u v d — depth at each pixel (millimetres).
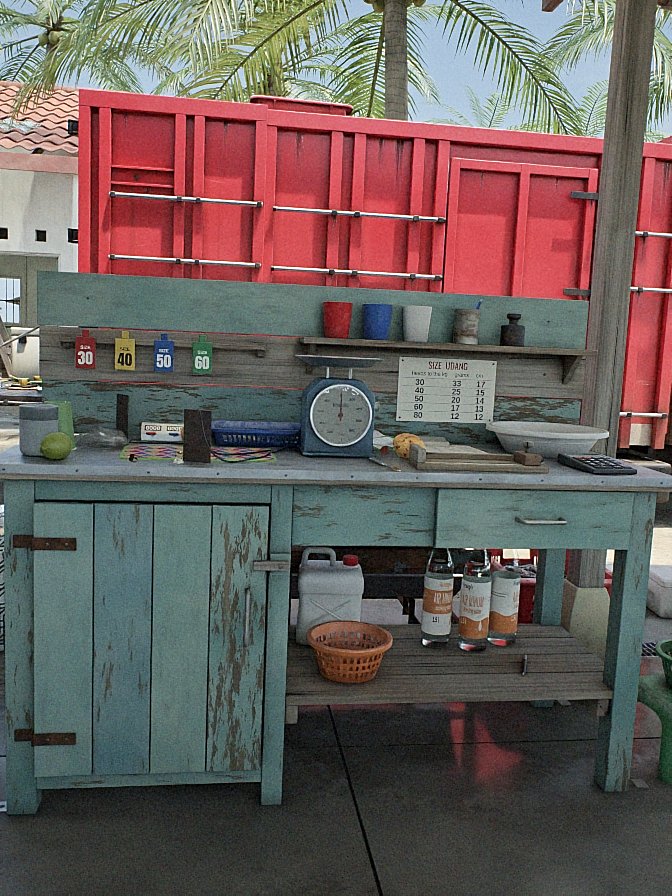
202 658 1816
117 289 2230
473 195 4642
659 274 4867
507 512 1883
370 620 3234
